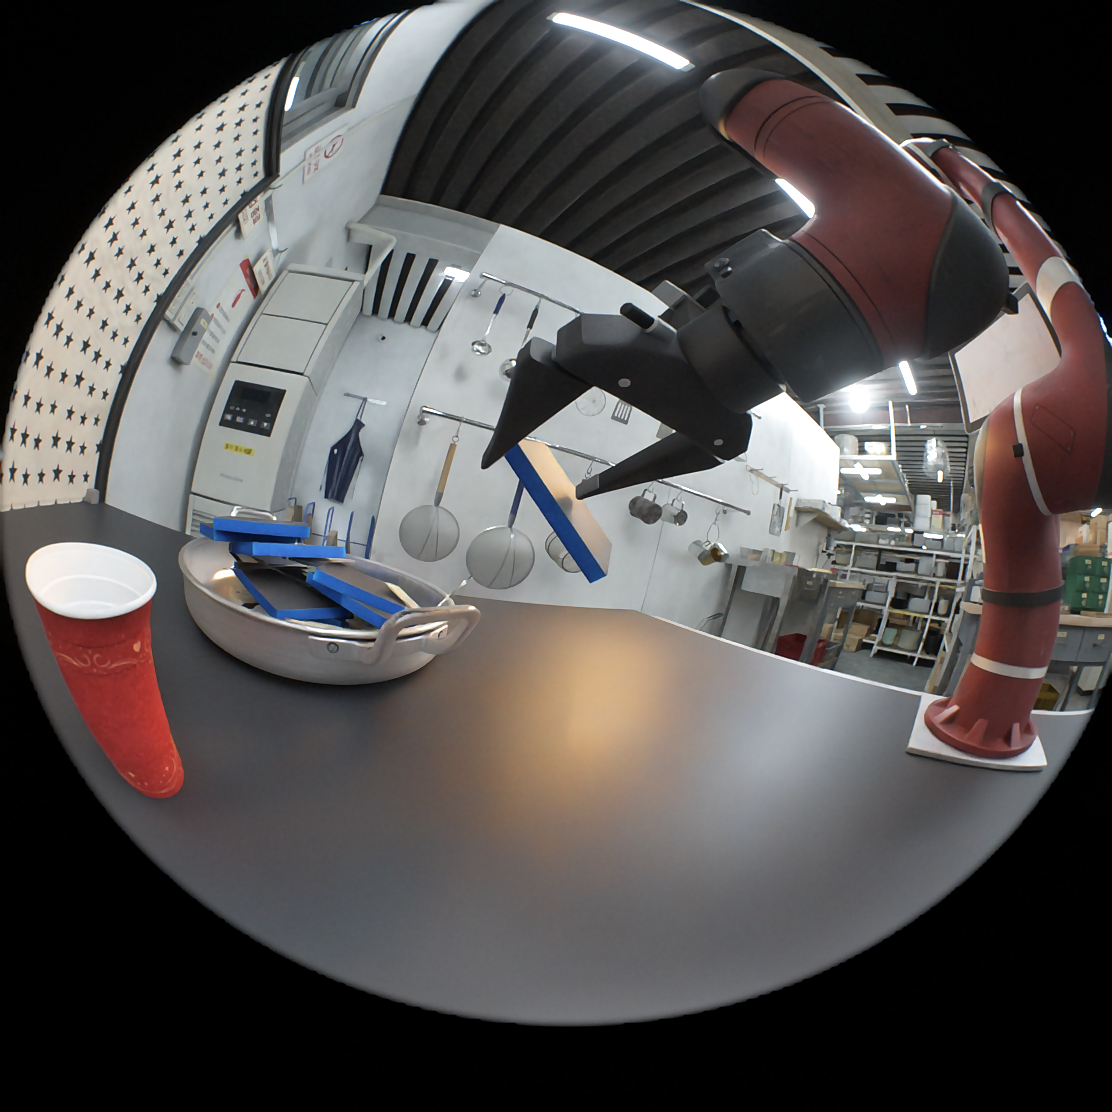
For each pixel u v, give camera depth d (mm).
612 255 1901
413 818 105
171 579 213
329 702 187
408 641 249
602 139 875
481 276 1034
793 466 2314
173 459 636
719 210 1214
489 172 1185
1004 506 145
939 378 1646
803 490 2418
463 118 681
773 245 113
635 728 266
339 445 3081
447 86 410
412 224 1477
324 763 120
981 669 139
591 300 1423
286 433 992
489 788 152
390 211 1378
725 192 1057
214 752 72
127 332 167
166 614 154
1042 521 96
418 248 1565
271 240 614
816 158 54
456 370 1178
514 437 231
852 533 3736
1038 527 101
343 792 104
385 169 987
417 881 59
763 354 139
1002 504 148
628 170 1096
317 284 945
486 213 1581
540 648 459
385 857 68
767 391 153
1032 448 90
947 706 177
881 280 73
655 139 794
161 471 568
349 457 3093
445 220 1574
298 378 987
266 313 855
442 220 1565
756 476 2048
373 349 3140
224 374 845
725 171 894
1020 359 109
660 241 1644
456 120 689
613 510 1529
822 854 67
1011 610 123
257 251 582
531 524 1356
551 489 270
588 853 102
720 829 118
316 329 991
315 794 91
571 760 203
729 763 202
